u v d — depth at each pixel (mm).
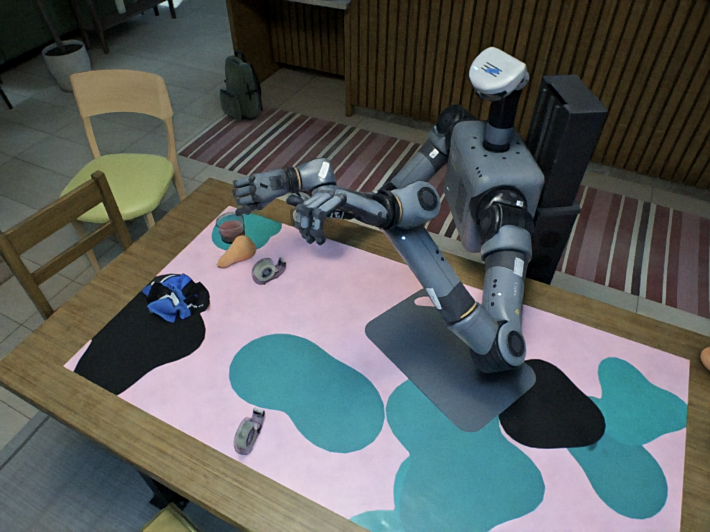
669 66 2459
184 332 1305
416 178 1498
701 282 2408
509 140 1231
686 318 2265
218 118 3574
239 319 1332
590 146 1179
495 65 1098
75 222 2283
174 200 2931
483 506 991
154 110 2293
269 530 968
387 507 994
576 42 2586
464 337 988
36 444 1893
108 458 1853
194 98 3796
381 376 1204
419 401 1156
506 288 1051
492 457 1061
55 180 3096
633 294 2370
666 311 2296
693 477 1019
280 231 1571
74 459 1851
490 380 1188
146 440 1100
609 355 1232
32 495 1759
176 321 1330
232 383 1197
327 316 1334
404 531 962
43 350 1272
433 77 3089
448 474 1038
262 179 1208
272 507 999
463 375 1199
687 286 2392
